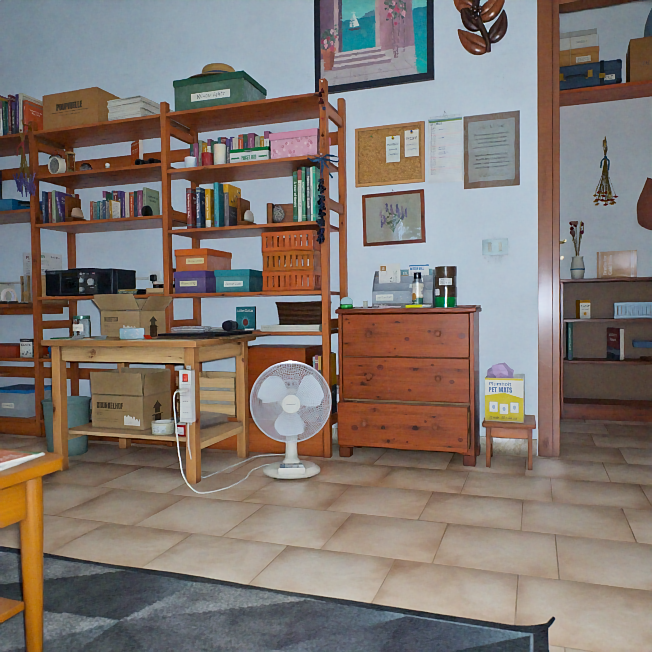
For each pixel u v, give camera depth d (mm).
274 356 2952
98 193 3652
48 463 1145
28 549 1155
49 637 1306
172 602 1457
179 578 1587
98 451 3067
